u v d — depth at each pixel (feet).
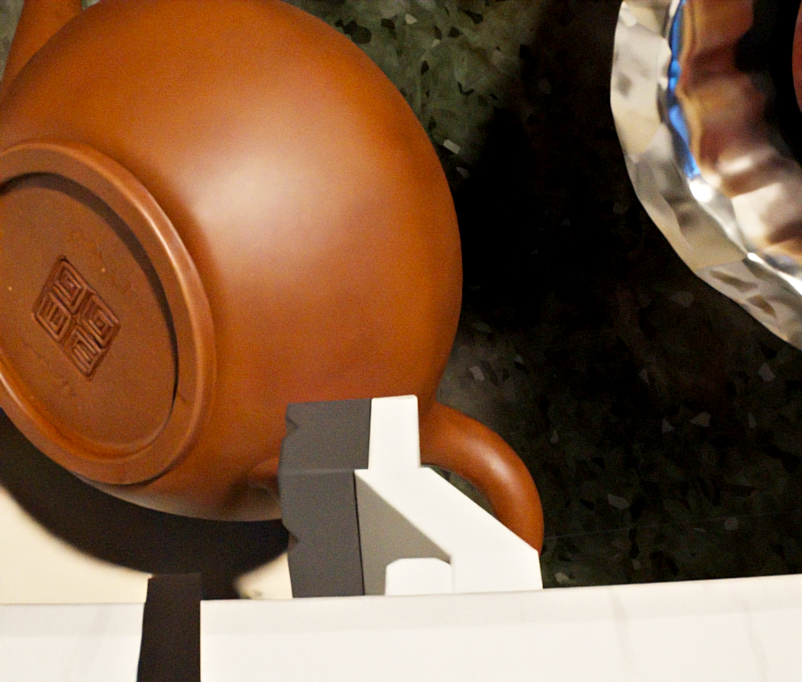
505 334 0.762
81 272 0.597
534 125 0.708
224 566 0.859
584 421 0.751
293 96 0.572
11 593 0.774
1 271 0.630
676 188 0.513
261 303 0.560
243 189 0.556
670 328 0.702
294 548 0.471
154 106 0.564
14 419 0.649
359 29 0.750
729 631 0.326
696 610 0.335
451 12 0.713
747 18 0.517
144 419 0.606
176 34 0.584
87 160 0.561
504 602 0.345
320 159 0.567
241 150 0.559
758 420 0.690
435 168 0.617
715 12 0.505
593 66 0.677
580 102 0.688
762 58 0.537
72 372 0.625
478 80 0.718
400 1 0.729
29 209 0.603
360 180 0.573
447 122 0.738
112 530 0.841
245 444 0.590
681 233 0.518
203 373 0.566
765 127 0.538
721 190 0.516
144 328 0.586
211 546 0.867
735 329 0.681
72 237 0.593
